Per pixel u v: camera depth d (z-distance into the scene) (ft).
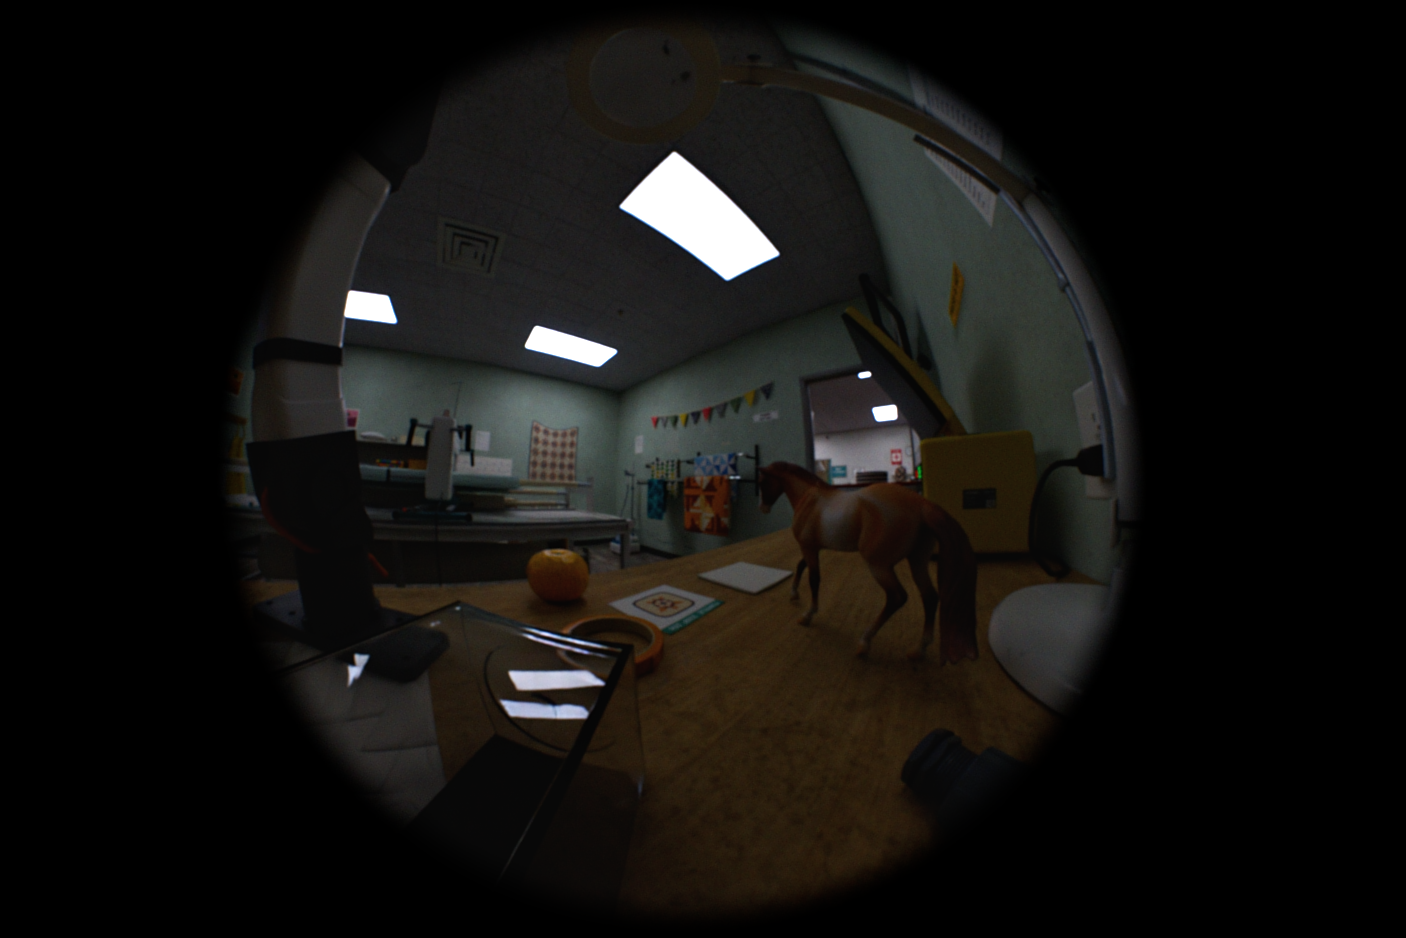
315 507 0.180
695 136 2.240
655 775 0.199
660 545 12.293
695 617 0.745
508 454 11.233
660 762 0.224
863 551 0.474
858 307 6.207
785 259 5.331
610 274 6.129
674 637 0.626
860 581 0.907
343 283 0.174
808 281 6.027
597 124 0.417
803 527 0.679
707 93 0.317
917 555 0.404
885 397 14.192
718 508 8.367
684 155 2.637
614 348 10.578
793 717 0.298
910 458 19.160
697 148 2.497
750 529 8.891
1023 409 0.713
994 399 1.099
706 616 0.759
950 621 0.248
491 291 5.757
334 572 0.216
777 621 0.688
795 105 1.382
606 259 5.508
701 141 2.342
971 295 0.986
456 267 4.281
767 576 1.088
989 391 1.164
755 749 0.241
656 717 0.325
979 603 0.432
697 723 0.311
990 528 0.693
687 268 6.038
